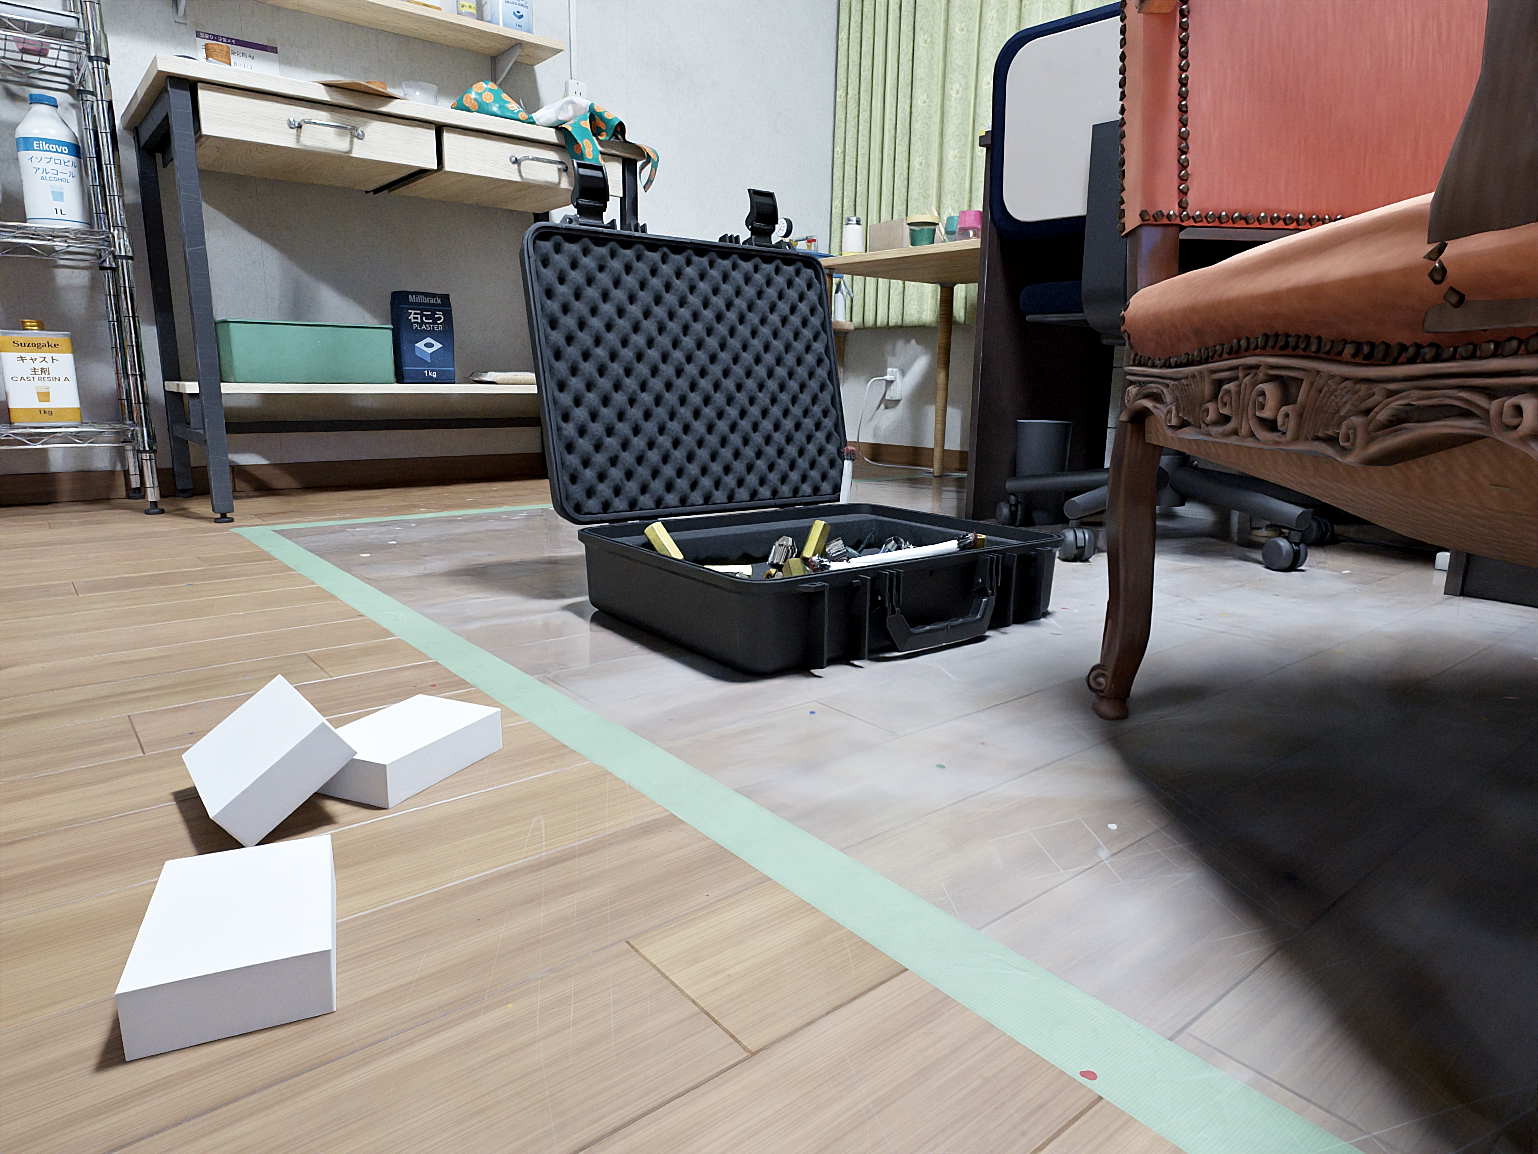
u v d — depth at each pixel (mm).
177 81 1516
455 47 2211
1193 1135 342
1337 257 426
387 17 2030
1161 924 476
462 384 2143
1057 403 1926
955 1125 346
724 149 2737
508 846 545
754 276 1293
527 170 1896
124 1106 349
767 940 458
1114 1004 415
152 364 1955
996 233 1719
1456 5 689
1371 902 500
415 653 915
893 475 2661
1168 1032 397
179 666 864
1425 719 775
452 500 2007
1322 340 443
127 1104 350
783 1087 363
